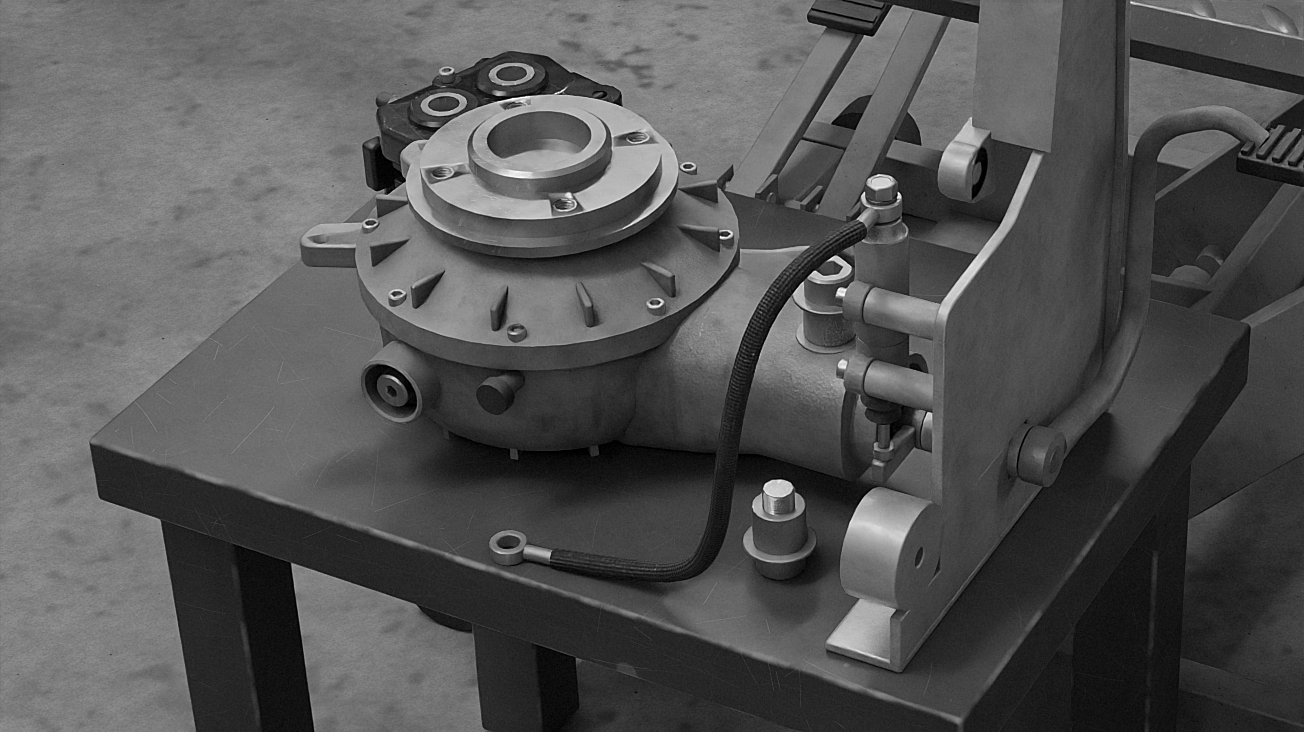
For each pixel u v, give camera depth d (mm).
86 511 2342
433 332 1577
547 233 1569
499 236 1574
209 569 1726
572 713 2121
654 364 1589
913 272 1779
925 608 1506
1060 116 1500
